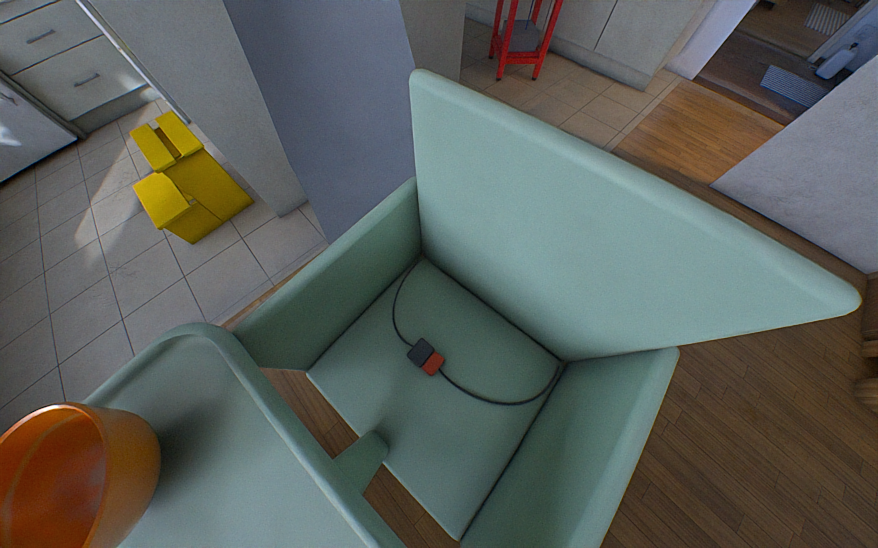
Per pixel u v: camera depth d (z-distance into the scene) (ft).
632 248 0.537
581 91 5.317
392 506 2.295
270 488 0.550
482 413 1.124
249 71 2.389
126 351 2.946
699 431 2.507
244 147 2.825
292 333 0.937
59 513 0.467
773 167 3.310
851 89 2.381
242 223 3.808
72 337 3.020
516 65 5.815
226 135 2.618
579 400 0.916
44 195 4.212
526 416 1.115
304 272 0.834
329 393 1.167
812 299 0.363
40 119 4.176
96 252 3.614
